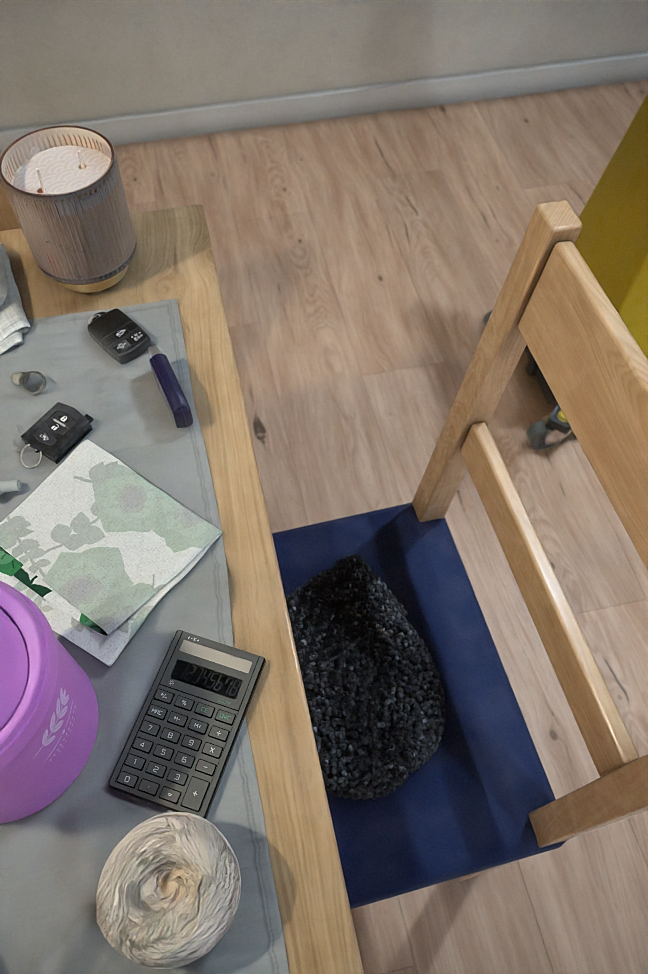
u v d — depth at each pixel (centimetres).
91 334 67.7
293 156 204.2
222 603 54.6
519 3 198.7
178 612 54.1
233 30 188.8
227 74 197.8
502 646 131.4
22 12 175.2
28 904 44.8
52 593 54.9
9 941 43.8
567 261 54.4
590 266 136.6
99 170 65.3
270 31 191.0
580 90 221.6
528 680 128.3
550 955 107.2
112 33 183.3
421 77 210.3
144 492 59.1
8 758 38.5
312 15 189.9
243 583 56.0
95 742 49.8
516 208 193.3
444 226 189.5
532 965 106.6
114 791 48.2
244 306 174.4
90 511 58.5
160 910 40.2
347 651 77.4
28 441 60.9
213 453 62.1
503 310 63.2
